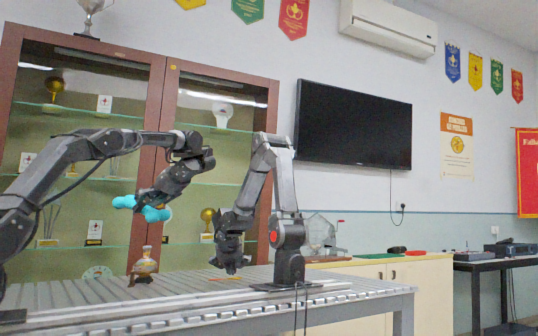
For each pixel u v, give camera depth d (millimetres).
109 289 1275
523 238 4390
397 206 3320
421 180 3551
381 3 3234
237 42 2661
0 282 727
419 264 2871
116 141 943
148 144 1061
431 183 3622
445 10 3959
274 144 1191
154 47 2351
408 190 3445
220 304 924
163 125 2014
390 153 3263
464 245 3801
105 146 916
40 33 1754
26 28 1727
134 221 1895
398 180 3388
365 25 3134
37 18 2034
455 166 3841
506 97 4481
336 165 3030
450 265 3061
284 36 2878
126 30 2272
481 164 4086
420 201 3516
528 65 4832
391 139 3285
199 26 2521
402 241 3343
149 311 830
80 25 2142
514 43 4697
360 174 3156
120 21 2258
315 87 2898
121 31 2256
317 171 2925
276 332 993
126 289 1254
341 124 3001
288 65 2873
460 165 3886
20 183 784
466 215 3863
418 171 3540
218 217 1314
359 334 2506
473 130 4066
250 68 2697
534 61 4923
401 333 1242
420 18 3495
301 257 1060
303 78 2936
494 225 4108
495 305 3982
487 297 3922
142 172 1936
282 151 1156
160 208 1967
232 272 1428
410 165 3382
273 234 1068
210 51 2546
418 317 2813
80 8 2150
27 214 786
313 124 2856
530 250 3694
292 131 2837
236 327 934
